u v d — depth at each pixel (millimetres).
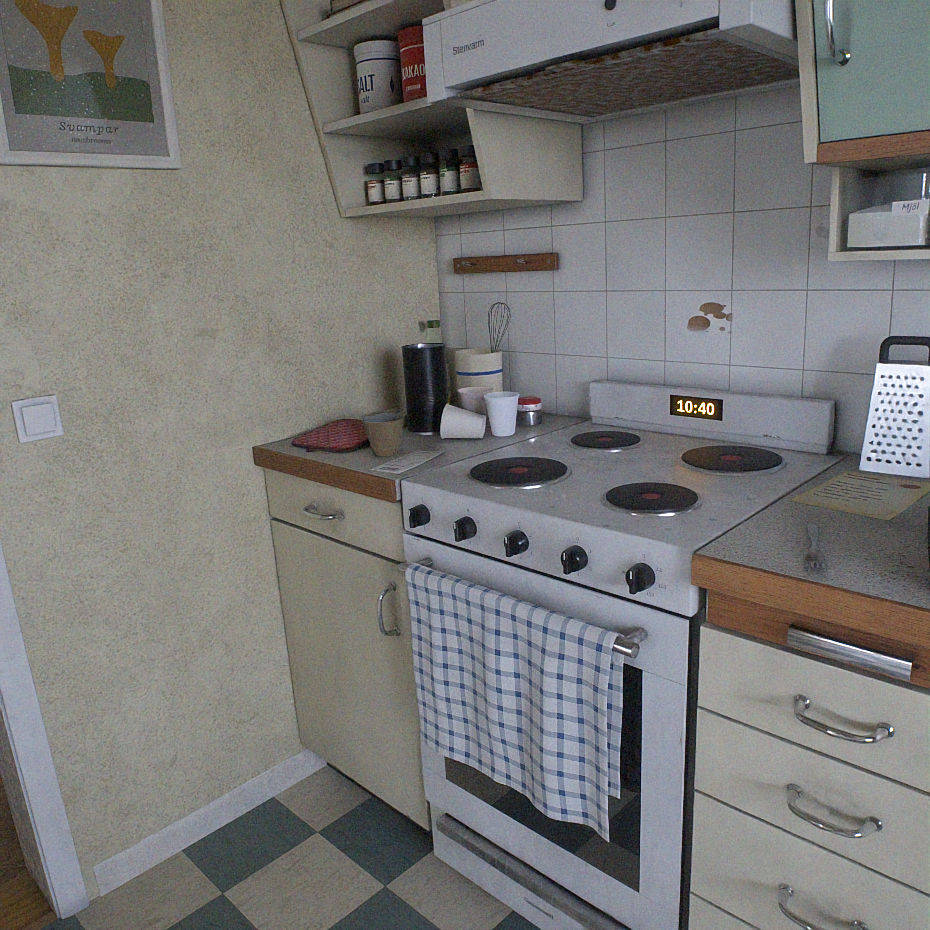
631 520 1148
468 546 1337
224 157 1613
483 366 1873
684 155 1531
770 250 1456
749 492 1244
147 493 1599
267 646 1870
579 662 1119
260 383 1754
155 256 1540
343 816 1855
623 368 1746
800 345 1457
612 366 1766
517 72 1229
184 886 1658
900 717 883
